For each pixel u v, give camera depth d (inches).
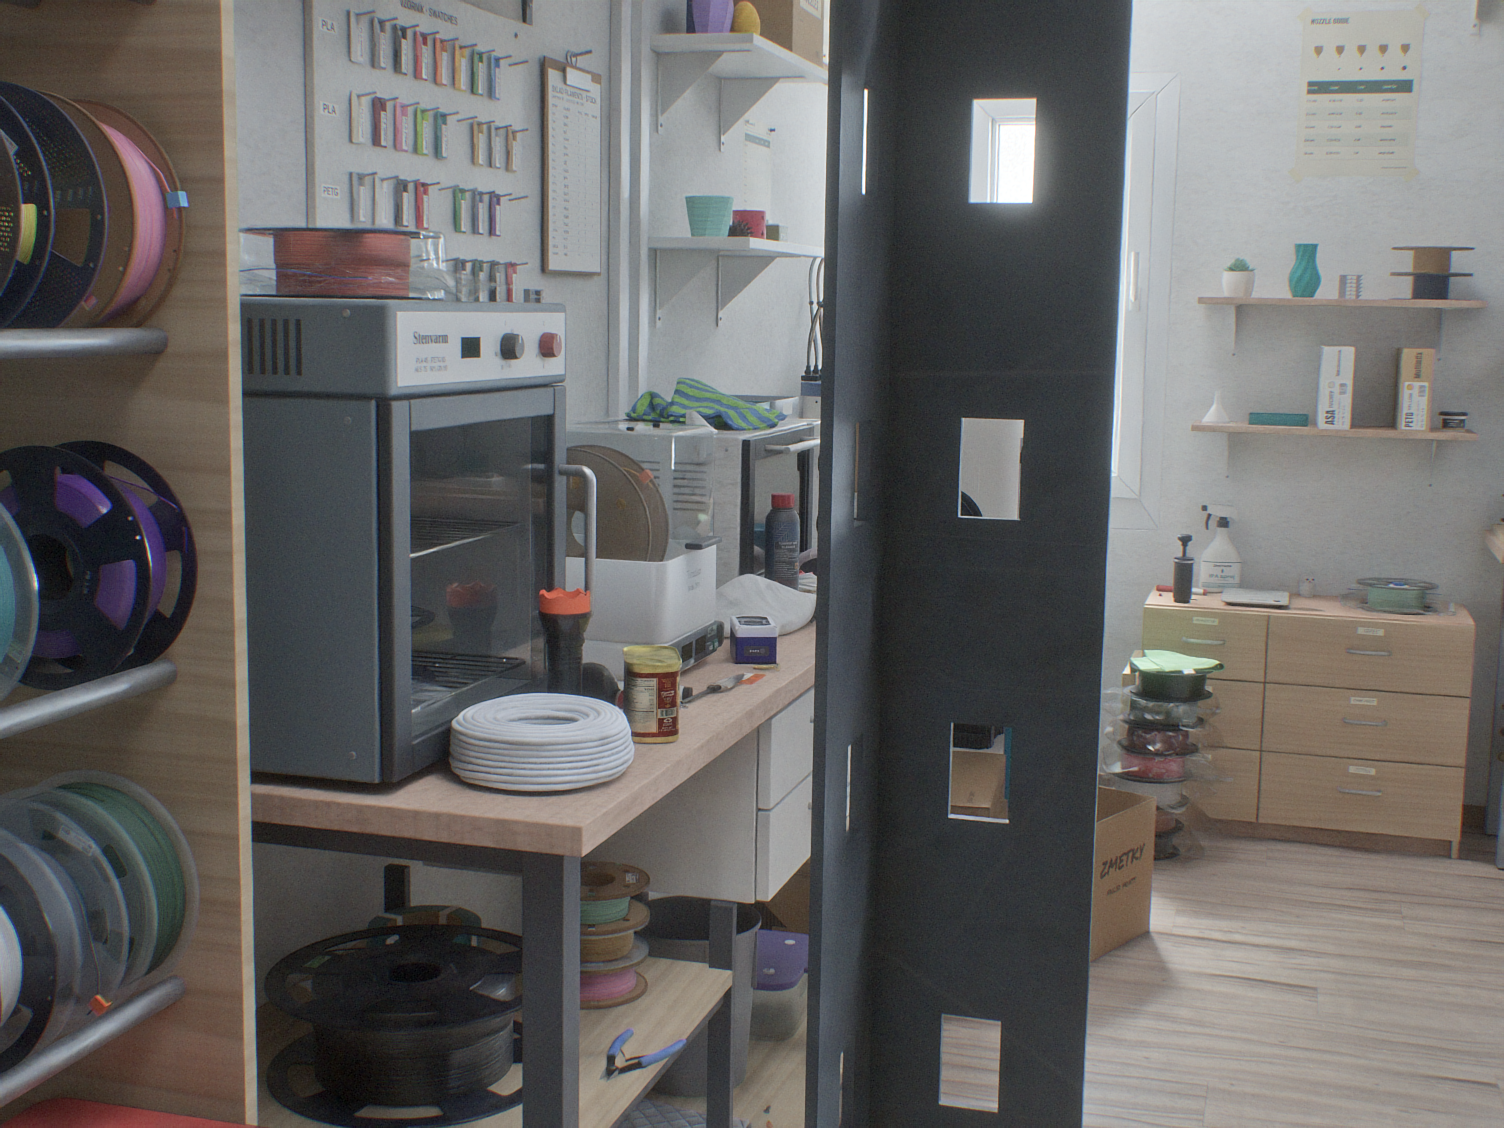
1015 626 11.52
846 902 11.22
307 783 65.66
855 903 11.47
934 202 11.32
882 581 11.69
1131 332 193.45
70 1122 61.12
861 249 10.63
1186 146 191.11
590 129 113.36
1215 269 191.86
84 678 57.83
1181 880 170.99
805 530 114.26
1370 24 184.46
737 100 139.05
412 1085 70.49
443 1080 70.86
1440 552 189.06
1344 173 186.98
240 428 59.36
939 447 11.51
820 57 138.28
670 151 129.14
